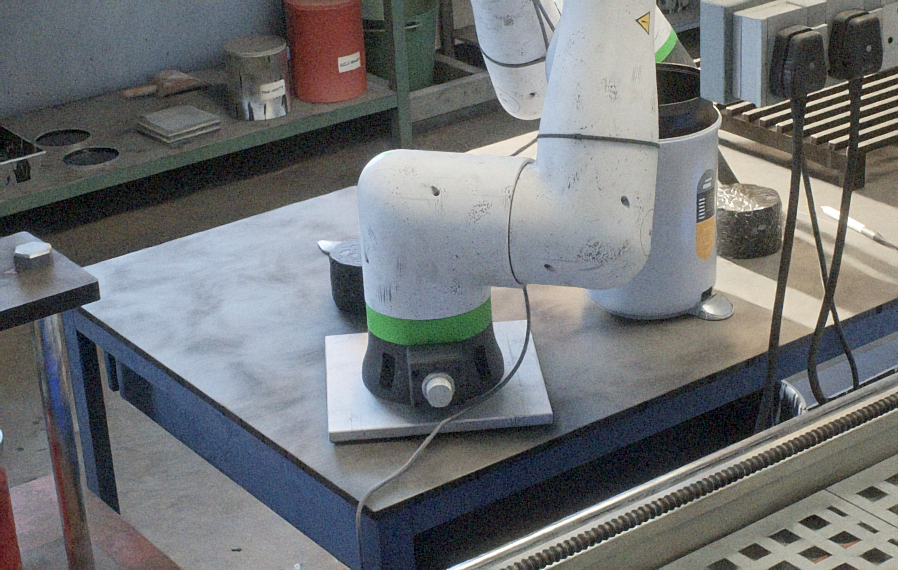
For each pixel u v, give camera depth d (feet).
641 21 6.309
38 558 6.994
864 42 6.022
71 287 6.038
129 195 16.265
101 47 16.999
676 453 7.526
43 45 16.663
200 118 15.905
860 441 6.384
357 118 17.788
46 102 16.844
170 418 7.882
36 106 16.799
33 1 16.484
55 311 6.015
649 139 6.316
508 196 6.319
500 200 6.322
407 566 6.321
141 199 16.162
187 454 12.021
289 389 6.939
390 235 6.454
